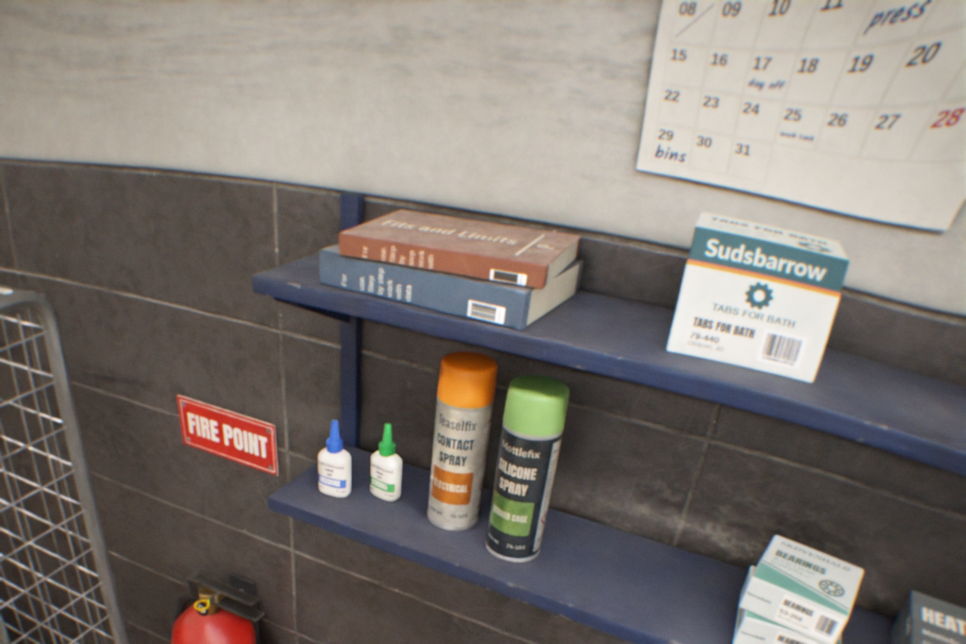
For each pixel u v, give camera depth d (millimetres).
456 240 706
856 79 588
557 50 699
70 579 1696
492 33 719
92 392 1314
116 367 1249
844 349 702
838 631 675
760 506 827
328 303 743
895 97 584
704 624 769
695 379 604
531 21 695
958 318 634
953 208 598
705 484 847
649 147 698
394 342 957
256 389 1116
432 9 733
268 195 939
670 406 822
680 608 789
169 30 888
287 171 917
